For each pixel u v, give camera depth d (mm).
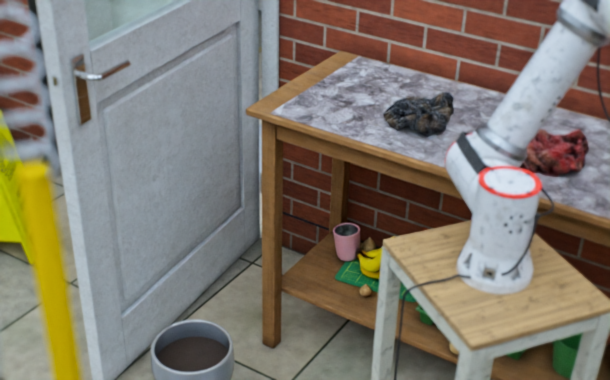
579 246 2533
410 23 2503
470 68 2464
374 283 2665
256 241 3228
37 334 2753
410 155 2090
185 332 2522
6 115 673
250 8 2718
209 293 2956
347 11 2599
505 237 1619
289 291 2630
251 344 2741
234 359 2444
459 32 2432
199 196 2758
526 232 1628
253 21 2757
